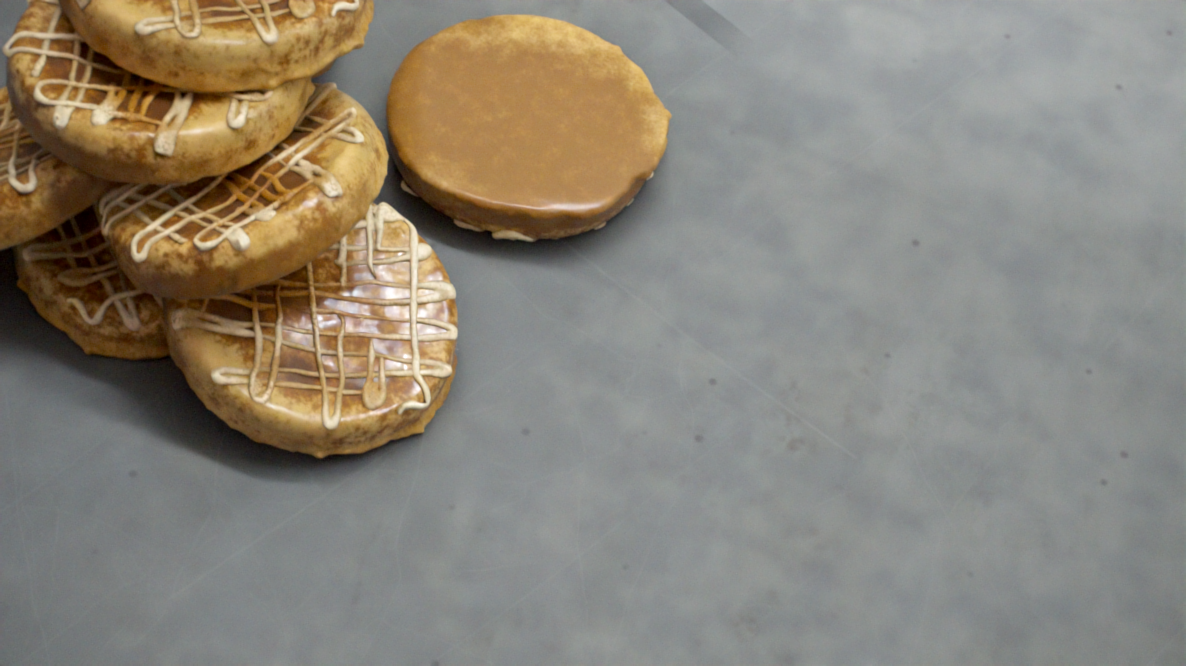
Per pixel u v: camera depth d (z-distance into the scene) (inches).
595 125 28.17
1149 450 27.11
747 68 30.00
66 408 26.10
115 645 24.47
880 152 29.38
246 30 24.43
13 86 24.68
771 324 27.67
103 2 24.30
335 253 26.32
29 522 25.22
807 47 30.31
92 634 24.51
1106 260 28.70
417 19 29.97
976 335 27.85
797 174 29.05
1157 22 31.15
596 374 27.02
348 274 26.23
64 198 25.01
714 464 26.45
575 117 28.22
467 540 25.59
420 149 27.66
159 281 24.49
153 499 25.52
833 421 26.94
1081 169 29.52
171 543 25.23
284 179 24.87
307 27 24.60
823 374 27.32
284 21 24.67
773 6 30.68
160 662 24.40
